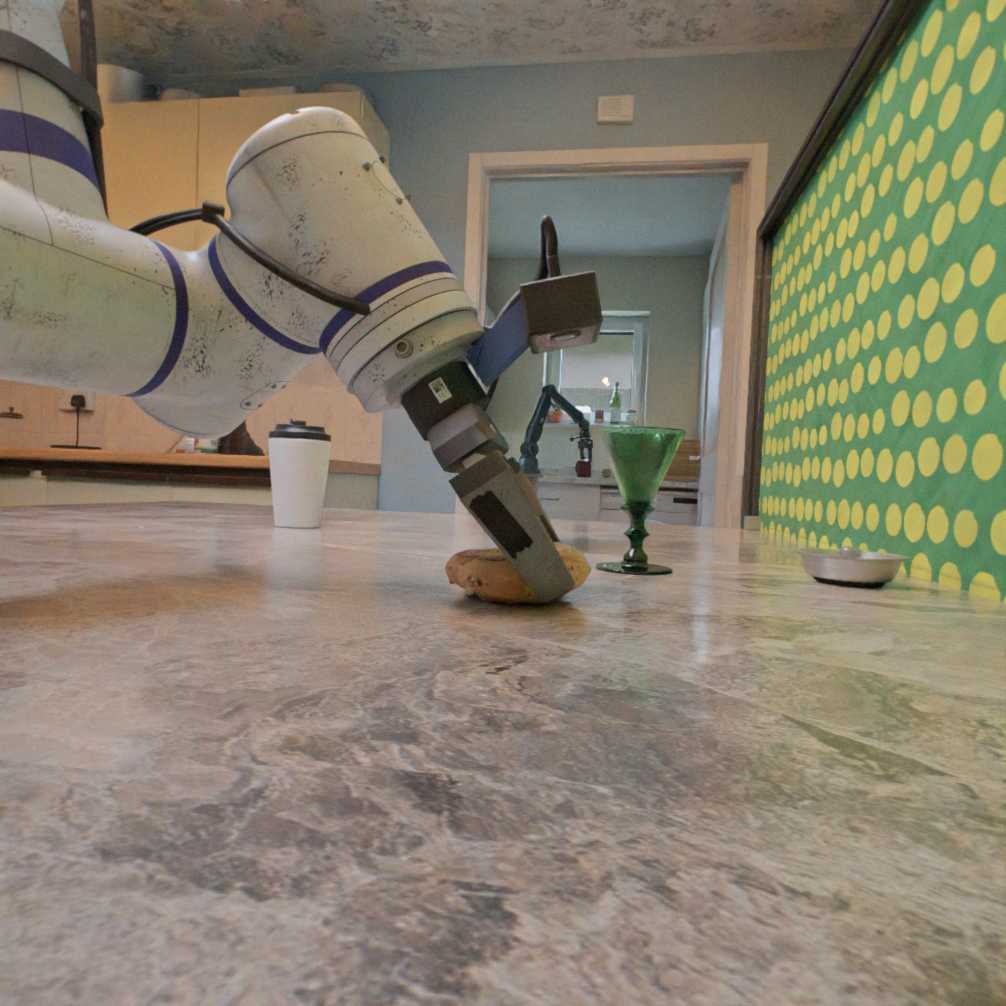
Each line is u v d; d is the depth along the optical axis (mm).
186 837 142
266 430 2821
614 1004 101
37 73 394
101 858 133
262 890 125
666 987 105
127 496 2276
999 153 565
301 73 2742
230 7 2374
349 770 178
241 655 285
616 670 286
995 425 552
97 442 2942
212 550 656
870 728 227
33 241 351
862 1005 103
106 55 2681
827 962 112
